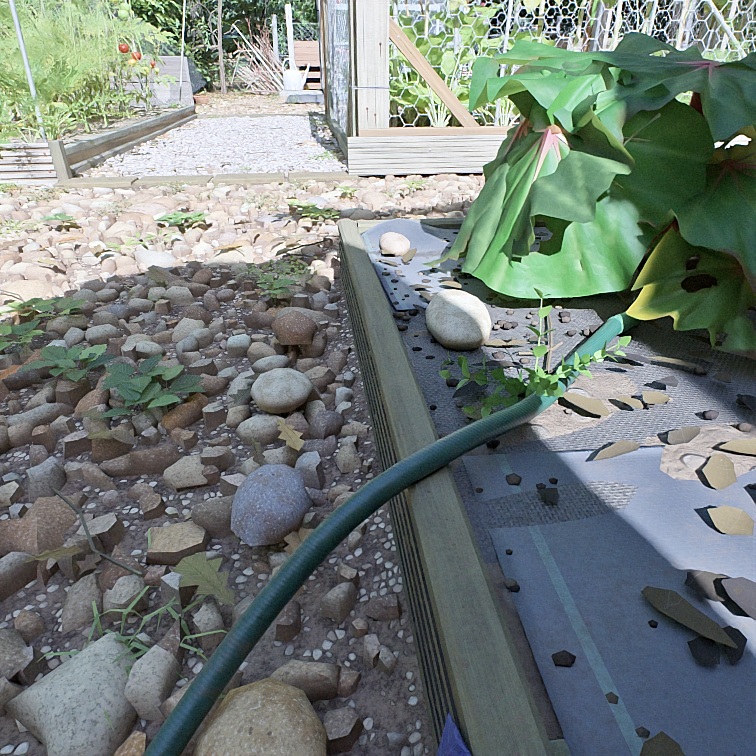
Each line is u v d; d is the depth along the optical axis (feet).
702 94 1.400
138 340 2.246
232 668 0.860
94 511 1.440
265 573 1.257
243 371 2.107
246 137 8.817
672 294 1.601
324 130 9.532
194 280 2.899
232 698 0.867
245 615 0.889
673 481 1.077
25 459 1.633
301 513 1.258
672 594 0.826
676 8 18.813
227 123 11.207
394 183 5.454
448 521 0.917
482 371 1.423
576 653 0.759
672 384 1.384
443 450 1.017
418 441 1.113
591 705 0.695
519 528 0.968
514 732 0.627
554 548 0.928
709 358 1.485
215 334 2.376
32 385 1.996
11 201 4.637
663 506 1.016
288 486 1.282
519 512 1.001
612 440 1.213
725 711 0.689
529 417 1.198
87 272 3.097
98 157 6.429
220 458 1.557
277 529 1.221
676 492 1.049
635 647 0.767
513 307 1.872
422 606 0.921
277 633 1.104
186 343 2.180
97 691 0.948
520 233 1.740
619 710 0.690
